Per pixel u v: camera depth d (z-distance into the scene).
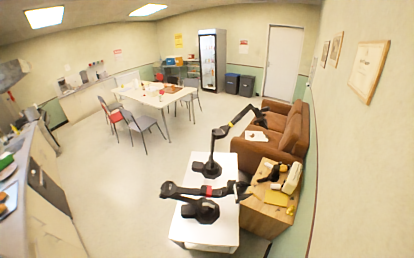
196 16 3.801
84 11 1.725
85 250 0.827
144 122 2.146
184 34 4.378
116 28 3.523
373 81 0.324
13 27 0.840
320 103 1.243
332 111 0.807
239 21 3.290
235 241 0.747
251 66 3.820
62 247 0.530
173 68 5.419
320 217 0.469
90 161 1.924
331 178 0.533
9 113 1.236
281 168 1.141
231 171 1.258
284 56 3.316
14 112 1.434
